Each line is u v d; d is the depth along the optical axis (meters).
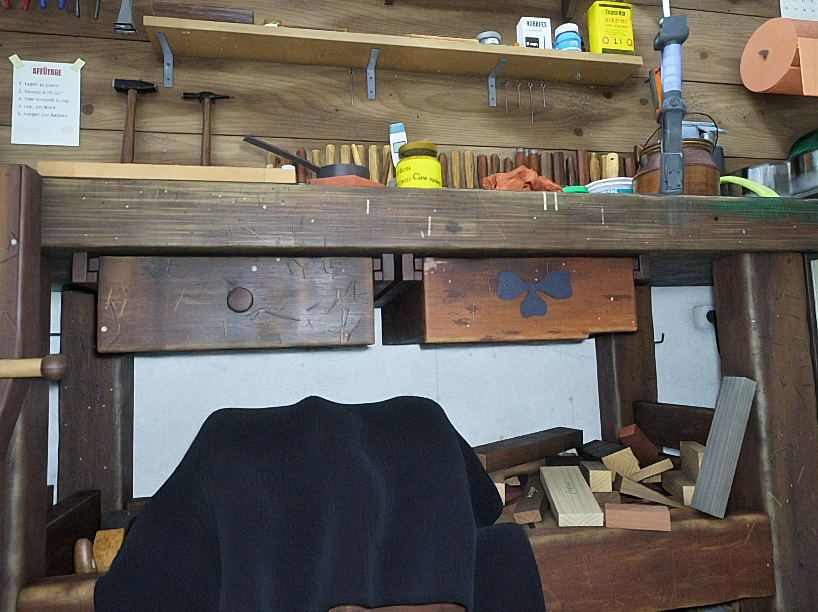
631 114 1.664
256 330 0.854
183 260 0.843
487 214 0.899
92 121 1.363
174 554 0.796
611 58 1.523
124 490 1.204
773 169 1.431
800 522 0.979
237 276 0.856
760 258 1.016
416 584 0.791
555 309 0.954
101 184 0.788
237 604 0.706
